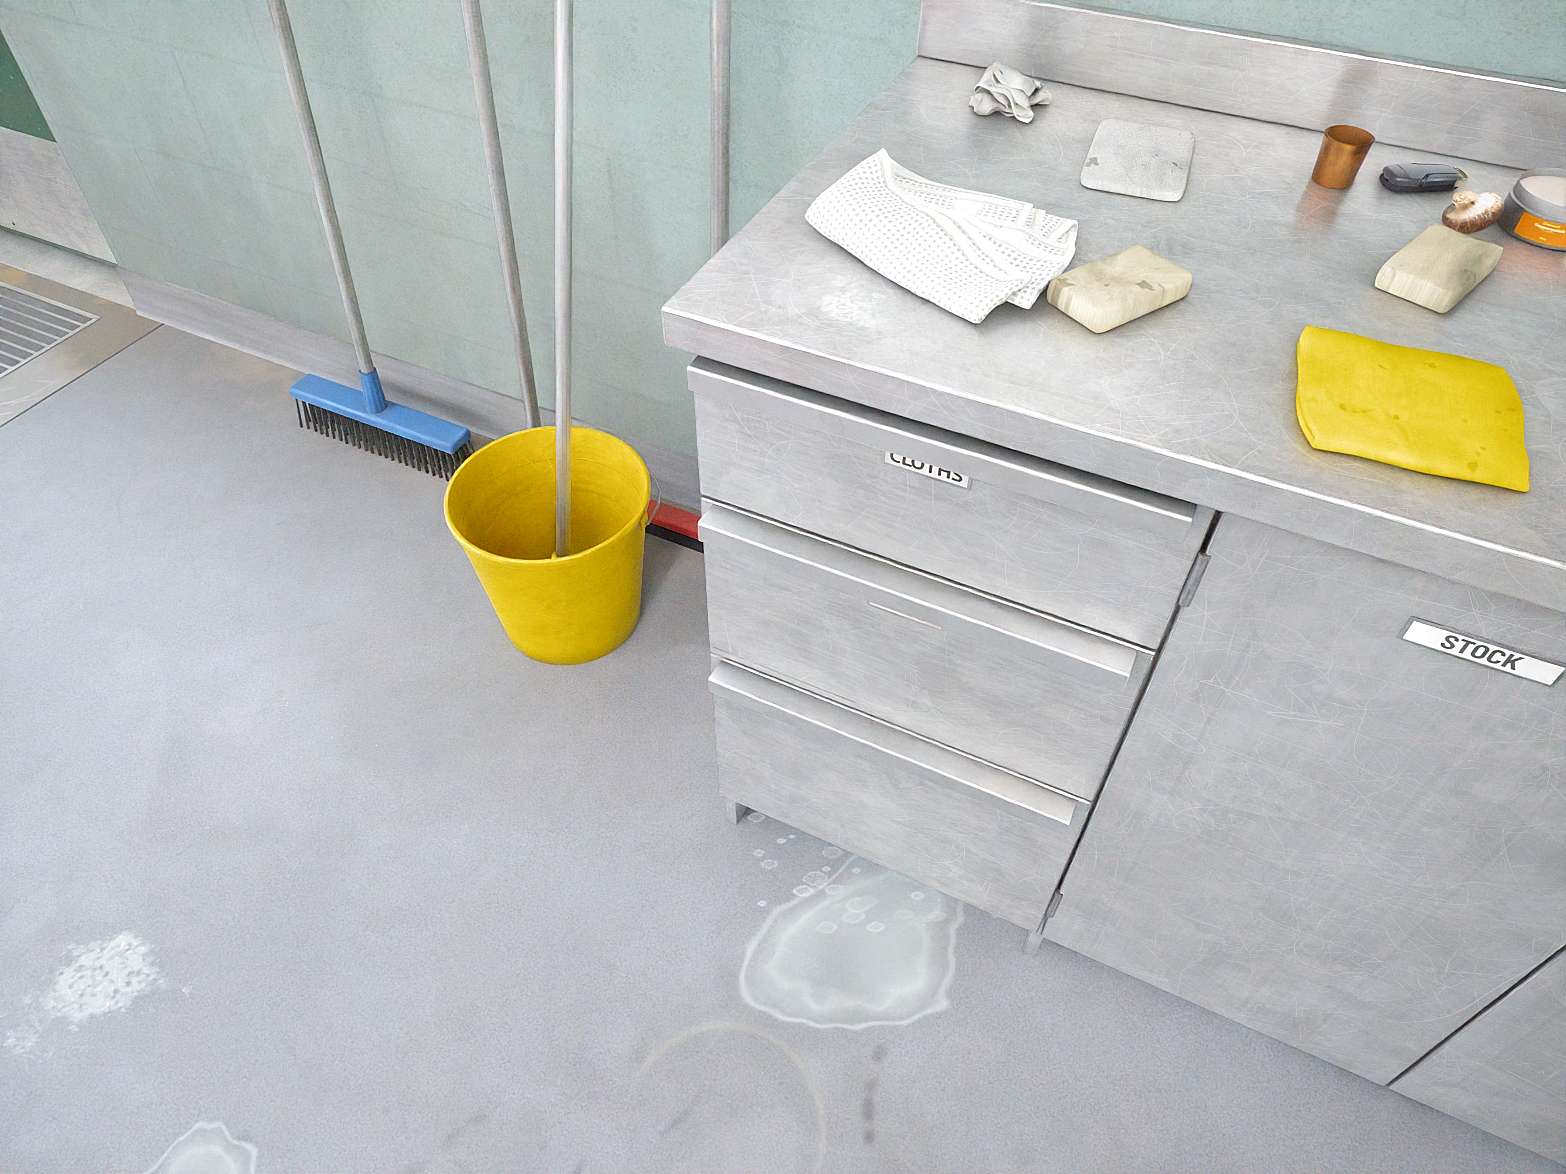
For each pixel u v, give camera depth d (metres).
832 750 1.259
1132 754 1.023
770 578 1.094
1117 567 0.877
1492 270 0.926
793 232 0.964
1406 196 1.019
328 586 1.873
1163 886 1.143
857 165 0.960
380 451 2.112
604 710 1.691
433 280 1.938
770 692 1.204
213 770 1.609
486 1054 1.325
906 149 1.082
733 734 1.338
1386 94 1.067
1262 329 0.860
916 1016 1.361
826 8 1.286
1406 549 0.720
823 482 0.966
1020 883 1.268
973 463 0.830
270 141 1.887
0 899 1.463
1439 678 0.807
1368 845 0.961
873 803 1.297
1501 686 0.787
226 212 2.080
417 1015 1.358
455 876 1.491
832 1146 1.255
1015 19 1.176
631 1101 1.288
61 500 2.023
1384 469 0.741
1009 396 0.797
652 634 1.801
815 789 1.338
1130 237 0.962
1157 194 1.005
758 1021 1.355
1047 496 0.819
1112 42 1.148
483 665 1.752
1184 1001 1.376
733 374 0.894
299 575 1.891
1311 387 0.786
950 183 1.031
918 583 0.981
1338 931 1.061
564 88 1.344
